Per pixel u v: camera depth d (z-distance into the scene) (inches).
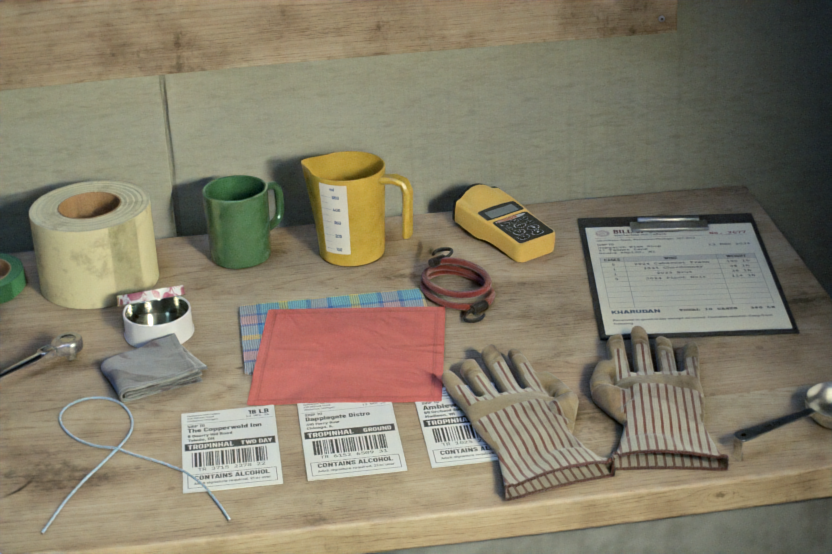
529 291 78.19
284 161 85.38
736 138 88.22
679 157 88.28
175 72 81.65
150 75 81.55
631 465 64.83
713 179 89.16
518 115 85.95
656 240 82.11
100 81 82.05
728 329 73.83
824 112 88.20
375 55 82.68
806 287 77.41
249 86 83.26
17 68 80.40
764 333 73.53
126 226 77.26
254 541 61.96
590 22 83.37
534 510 63.02
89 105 82.54
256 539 61.93
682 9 84.44
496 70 84.65
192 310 77.83
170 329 74.39
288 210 86.66
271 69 83.01
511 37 83.18
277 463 65.90
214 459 66.31
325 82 83.71
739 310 75.35
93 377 72.60
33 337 76.07
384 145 85.72
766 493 64.22
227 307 77.97
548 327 75.03
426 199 87.44
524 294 77.95
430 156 86.35
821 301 76.12
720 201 86.29
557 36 83.48
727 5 84.66
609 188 88.57
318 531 62.13
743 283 77.68
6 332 76.59
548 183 87.96
